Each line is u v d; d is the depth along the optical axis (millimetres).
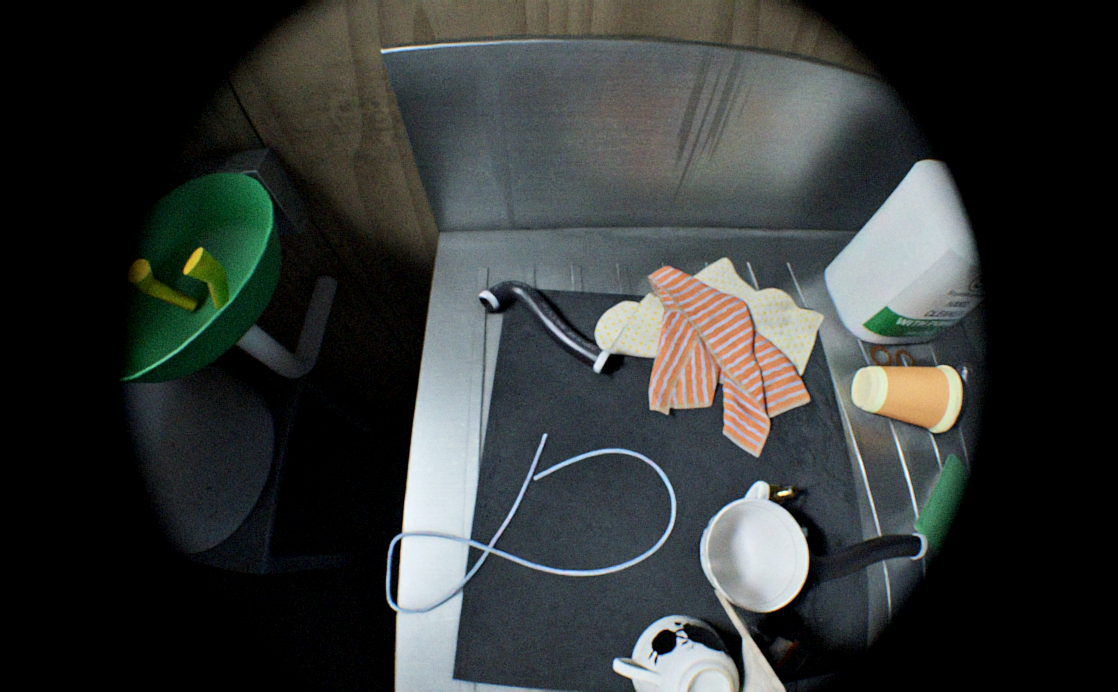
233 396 710
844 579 319
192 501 576
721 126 386
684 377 406
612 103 363
